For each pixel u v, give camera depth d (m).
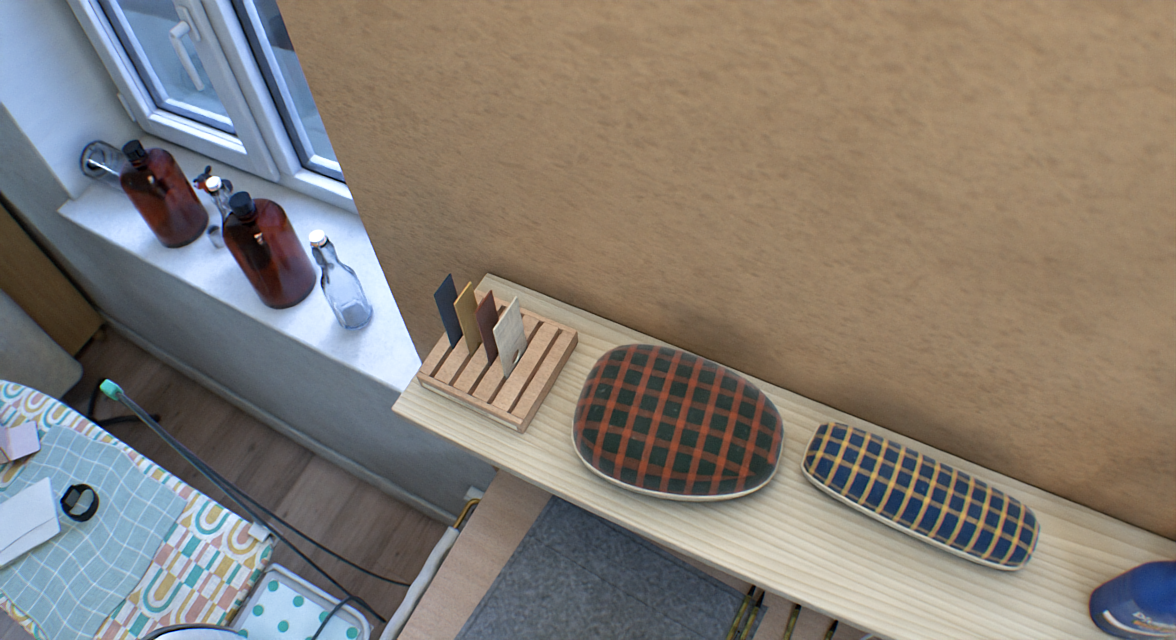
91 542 1.188
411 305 1.055
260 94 1.324
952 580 0.634
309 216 1.493
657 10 0.488
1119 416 0.554
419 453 1.676
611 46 0.531
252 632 1.113
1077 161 0.415
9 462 1.264
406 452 1.729
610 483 0.711
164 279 1.660
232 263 1.429
